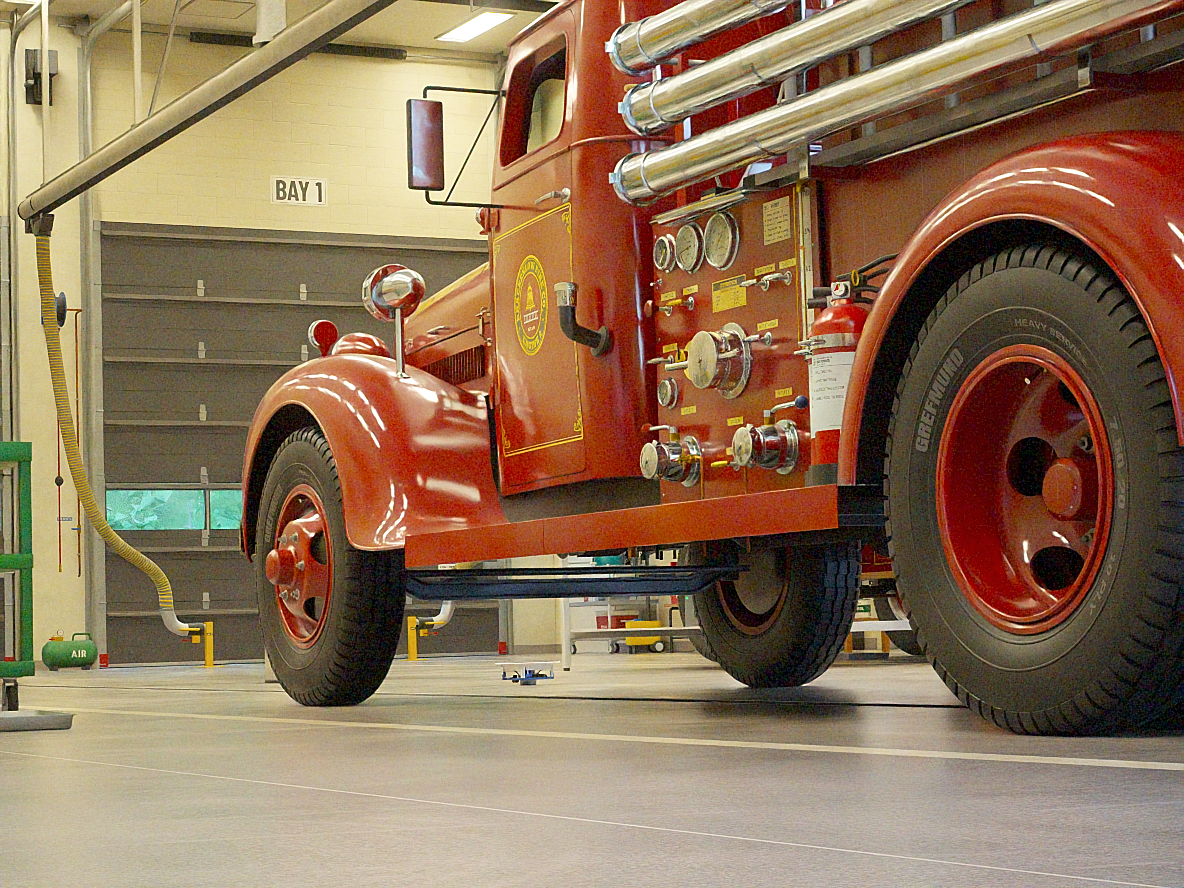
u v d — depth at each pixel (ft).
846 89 18.054
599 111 22.786
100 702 32.245
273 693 34.661
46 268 72.183
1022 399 16.284
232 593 81.635
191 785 12.792
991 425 16.409
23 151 79.872
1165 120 16.349
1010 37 16.318
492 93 24.877
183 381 81.458
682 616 53.743
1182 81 16.204
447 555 23.615
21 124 79.913
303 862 8.172
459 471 25.894
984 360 15.981
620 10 22.913
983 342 15.955
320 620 27.030
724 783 11.672
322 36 52.310
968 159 18.281
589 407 22.737
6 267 79.112
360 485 25.828
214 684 43.585
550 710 23.430
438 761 14.504
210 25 82.615
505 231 24.723
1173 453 14.370
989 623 15.934
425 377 26.916
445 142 86.644
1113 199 14.751
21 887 7.600
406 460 25.740
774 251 20.555
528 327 24.050
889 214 19.185
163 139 62.113
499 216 24.930
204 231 82.195
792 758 13.697
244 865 8.126
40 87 79.549
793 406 19.998
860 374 17.029
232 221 82.880
